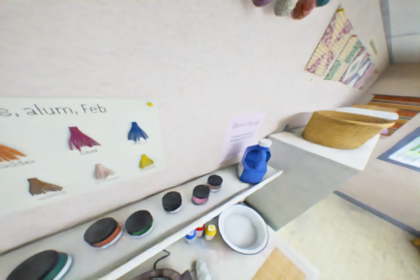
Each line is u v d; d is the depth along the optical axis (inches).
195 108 12.40
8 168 7.48
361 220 64.33
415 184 55.49
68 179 9.69
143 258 10.42
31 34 5.47
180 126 12.69
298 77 19.41
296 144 21.96
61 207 10.87
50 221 11.08
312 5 10.73
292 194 24.43
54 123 7.41
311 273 22.77
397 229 61.43
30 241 11.16
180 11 7.64
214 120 14.87
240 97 14.98
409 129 52.82
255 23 10.64
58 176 9.19
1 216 8.72
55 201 10.29
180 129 12.92
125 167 11.84
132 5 6.50
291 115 26.86
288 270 22.89
